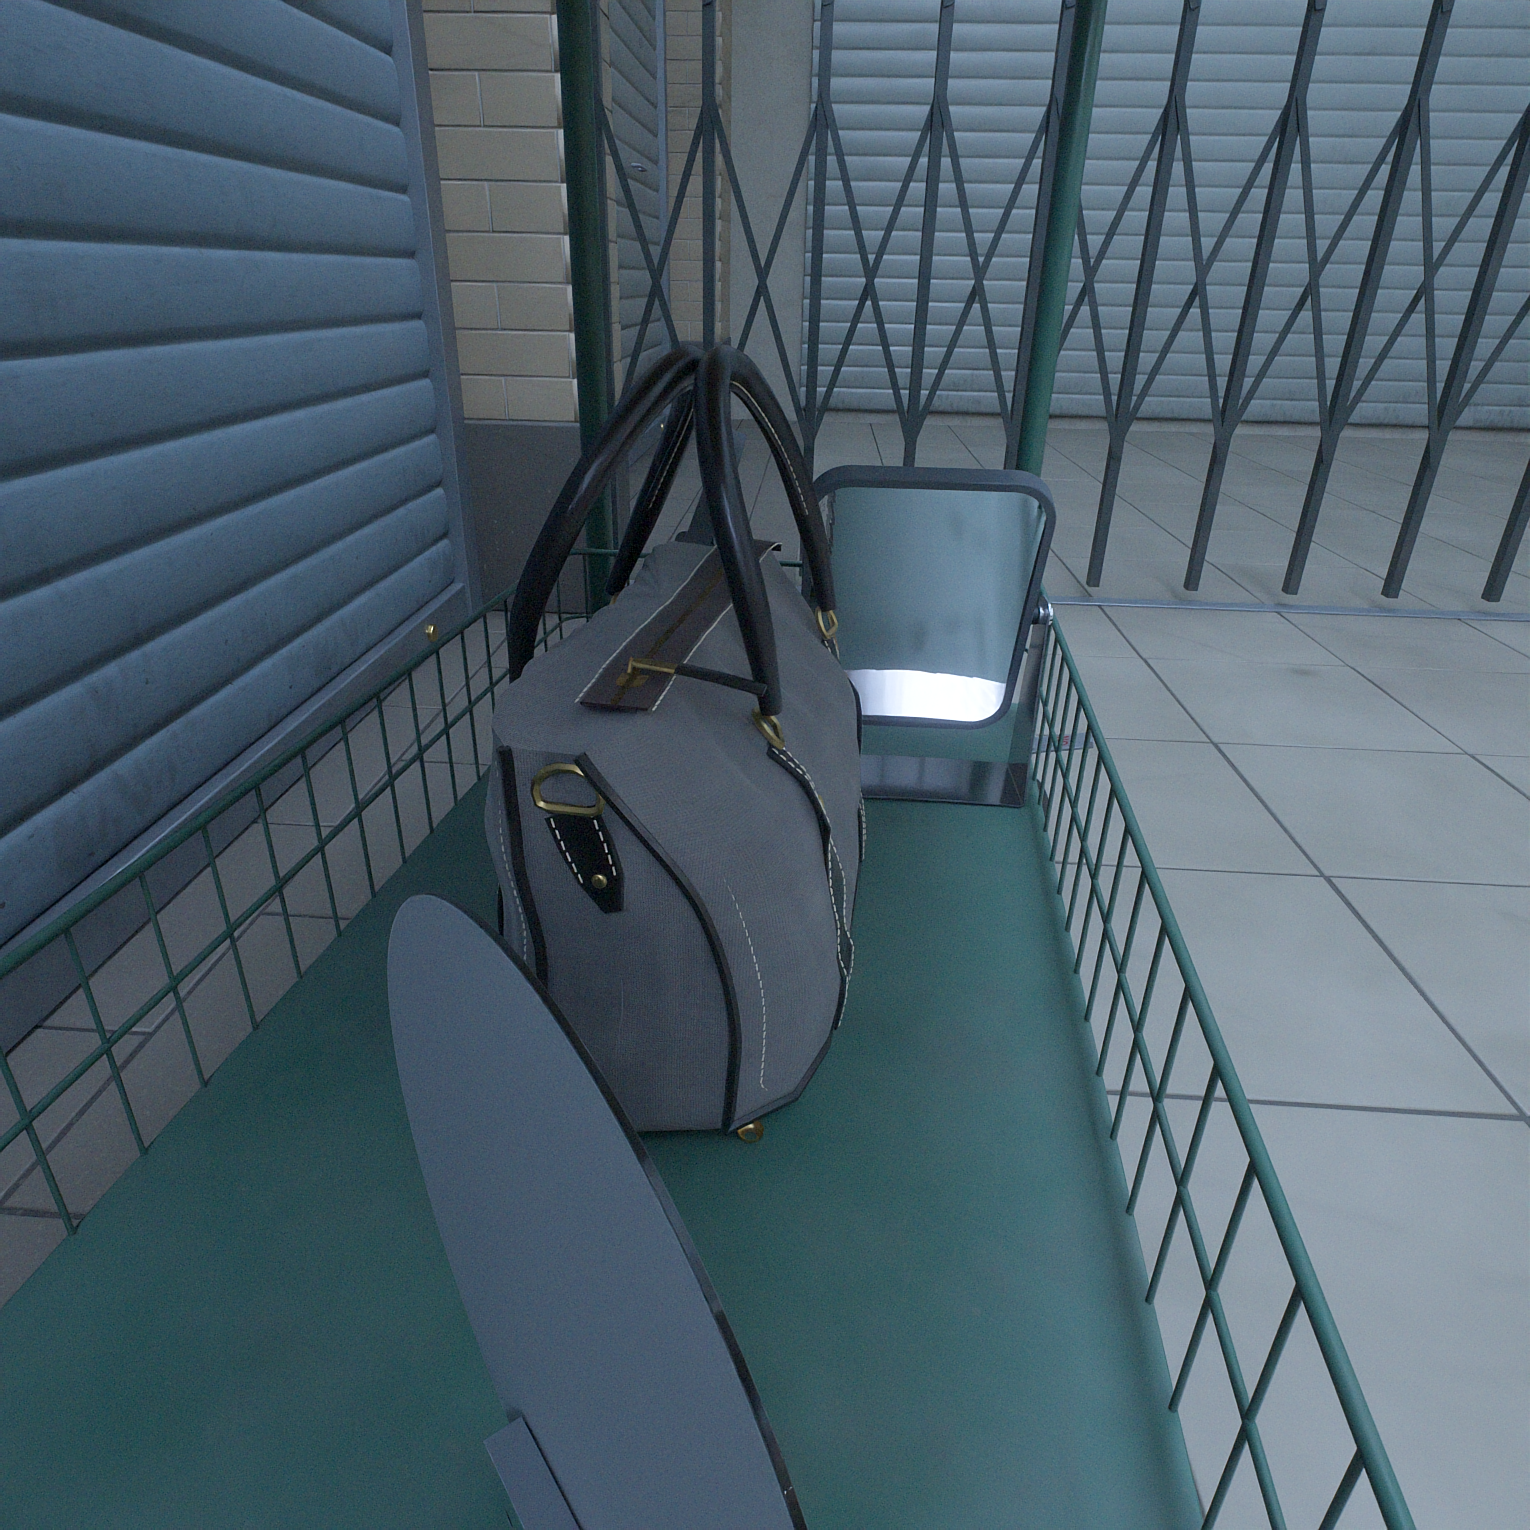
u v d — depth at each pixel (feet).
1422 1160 2.098
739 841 1.231
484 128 4.407
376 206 4.033
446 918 0.731
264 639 3.353
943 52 4.626
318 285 3.598
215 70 2.954
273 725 3.459
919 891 2.042
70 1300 1.199
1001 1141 1.450
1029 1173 1.399
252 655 3.288
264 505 3.333
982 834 2.259
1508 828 3.410
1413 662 4.931
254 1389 1.108
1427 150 4.661
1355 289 11.796
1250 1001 2.552
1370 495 8.966
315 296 3.581
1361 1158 2.099
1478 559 6.877
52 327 2.371
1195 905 2.945
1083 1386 1.130
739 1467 0.524
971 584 2.238
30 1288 1.212
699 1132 1.454
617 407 1.311
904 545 2.173
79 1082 2.218
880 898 2.016
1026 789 2.357
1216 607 5.663
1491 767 3.848
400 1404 1.097
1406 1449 1.572
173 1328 1.170
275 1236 1.284
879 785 2.436
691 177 10.765
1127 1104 2.222
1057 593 5.902
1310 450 11.449
